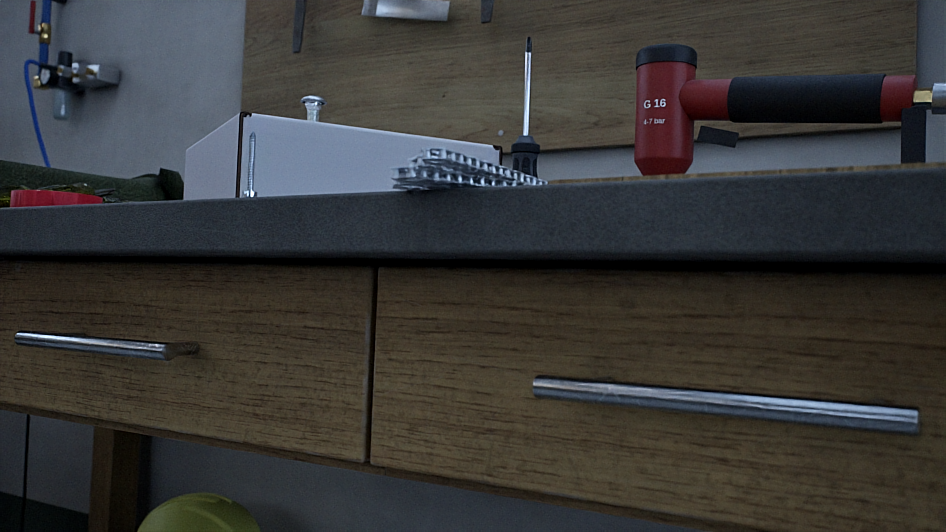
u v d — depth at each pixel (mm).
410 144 770
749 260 420
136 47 2124
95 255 680
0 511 2313
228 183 720
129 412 656
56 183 1274
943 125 1196
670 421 437
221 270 612
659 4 1404
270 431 579
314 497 1747
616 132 1430
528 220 440
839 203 363
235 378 599
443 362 510
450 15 1618
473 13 1591
